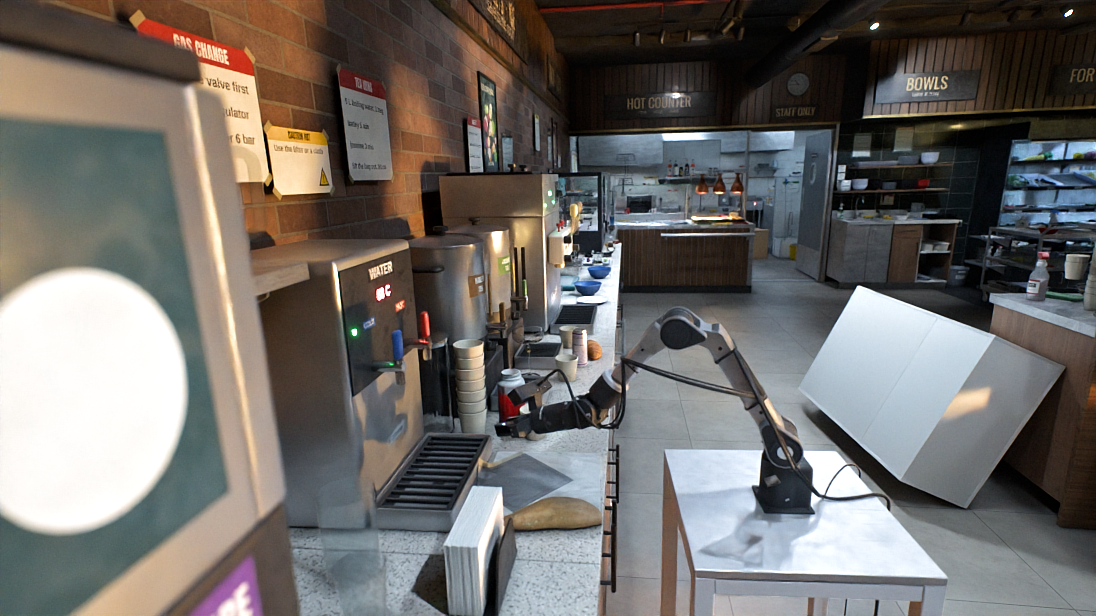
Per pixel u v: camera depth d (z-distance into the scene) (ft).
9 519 0.696
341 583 3.040
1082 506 8.020
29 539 0.718
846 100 23.814
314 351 3.207
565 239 7.369
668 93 24.833
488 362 5.284
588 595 2.909
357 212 5.527
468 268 4.968
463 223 7.238
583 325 7.627
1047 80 21.277
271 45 4.203
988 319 19.086
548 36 18.427
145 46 0.902
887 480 9.377
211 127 1.017
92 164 0.795
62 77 0.756
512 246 7.238
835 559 2.953
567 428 3.697
